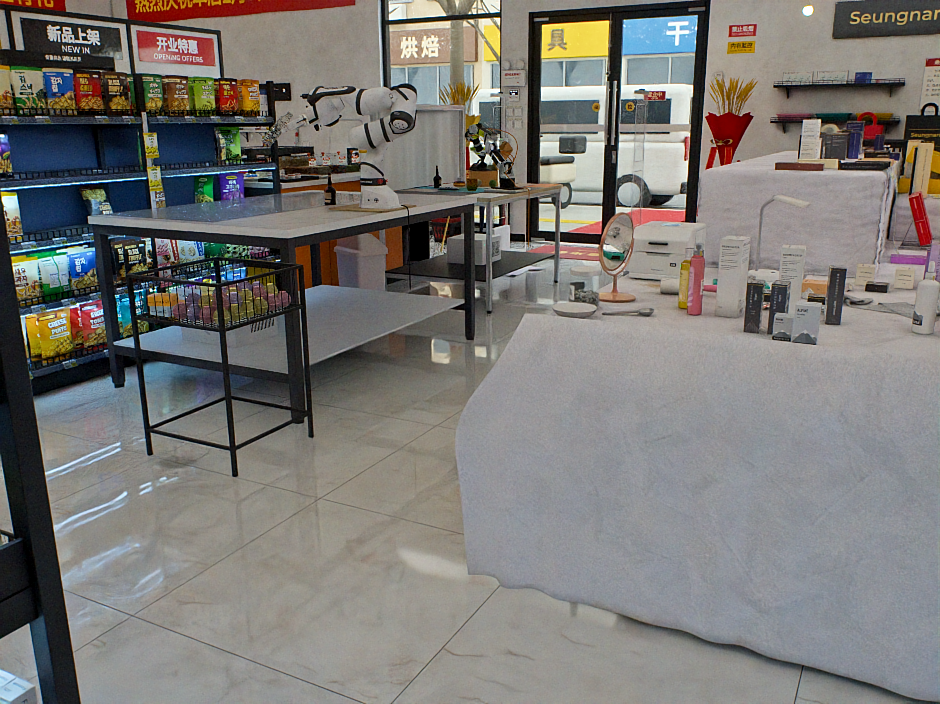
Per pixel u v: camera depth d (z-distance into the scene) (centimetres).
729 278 216.1
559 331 207.7
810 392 180.0
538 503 220.2
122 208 468.6
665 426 196.6
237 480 303.5
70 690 110.8
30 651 206.0
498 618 218.4
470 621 217.2
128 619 219.0
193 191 512.9
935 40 679.1
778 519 189.0
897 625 182.4
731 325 210.2
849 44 708.3
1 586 101.5
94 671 198.3
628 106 813.6
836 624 189.0
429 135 639.3
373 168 405.2
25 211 417.9
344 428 354.2
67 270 405.5
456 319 547.0
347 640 209.6
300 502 285.6
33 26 630.1
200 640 209.9
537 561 224.8
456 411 374.1
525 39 840.5
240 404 385.0
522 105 858.9
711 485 194.8
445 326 528.6
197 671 198.1
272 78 998.8
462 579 237.1
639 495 204.2
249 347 392.3
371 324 435.2
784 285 196.9
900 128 705.7
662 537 203.8
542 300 603.0
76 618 219.6
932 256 251.6
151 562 247.3
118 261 440.1
